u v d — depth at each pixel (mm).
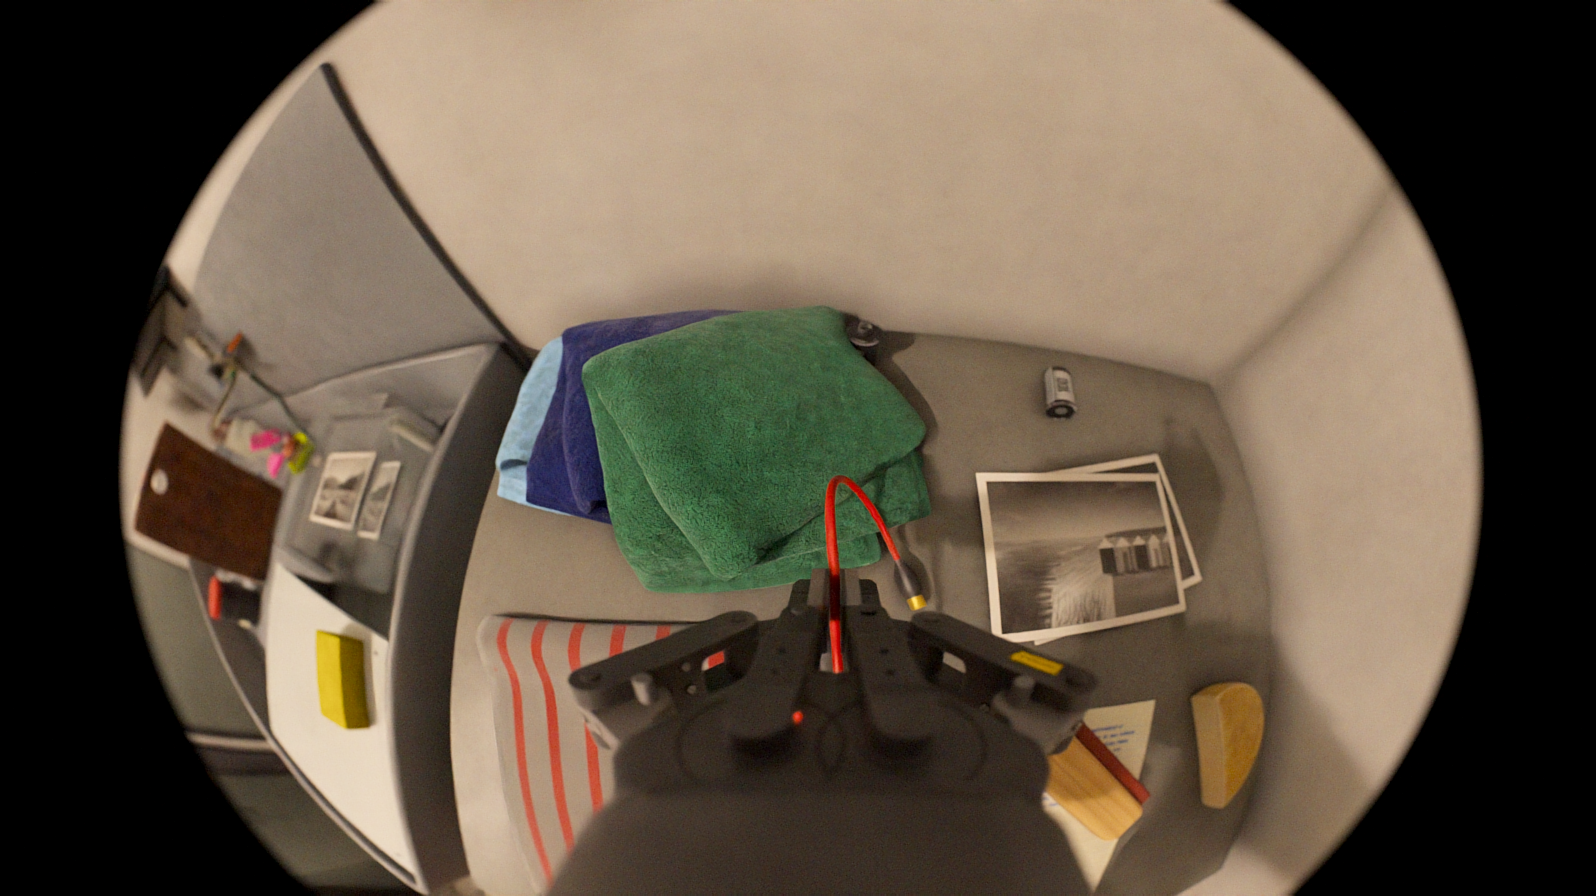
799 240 249
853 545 248
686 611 238
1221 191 115
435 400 429
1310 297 141
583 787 177
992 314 298
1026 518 251
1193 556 228
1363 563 100
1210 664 188
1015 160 161
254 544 304
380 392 398
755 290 300
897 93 134
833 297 303
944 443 281
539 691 205
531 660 205
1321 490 162
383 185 128
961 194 196
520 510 271
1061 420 287
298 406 420
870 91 135
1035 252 228
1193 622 206
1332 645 111
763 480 214
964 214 211
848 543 249
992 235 223
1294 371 187
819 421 232
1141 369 312
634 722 73
